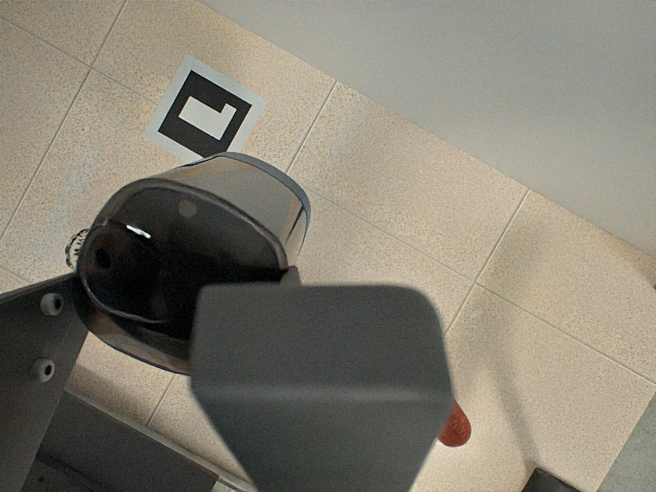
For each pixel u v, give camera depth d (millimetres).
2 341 114
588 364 492
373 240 489
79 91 486
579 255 488
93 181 490
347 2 315
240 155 211
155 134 487
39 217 491
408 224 488
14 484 120
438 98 387
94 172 489
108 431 453
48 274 494
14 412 119
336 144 486
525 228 487
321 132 485
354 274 491
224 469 500
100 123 487
